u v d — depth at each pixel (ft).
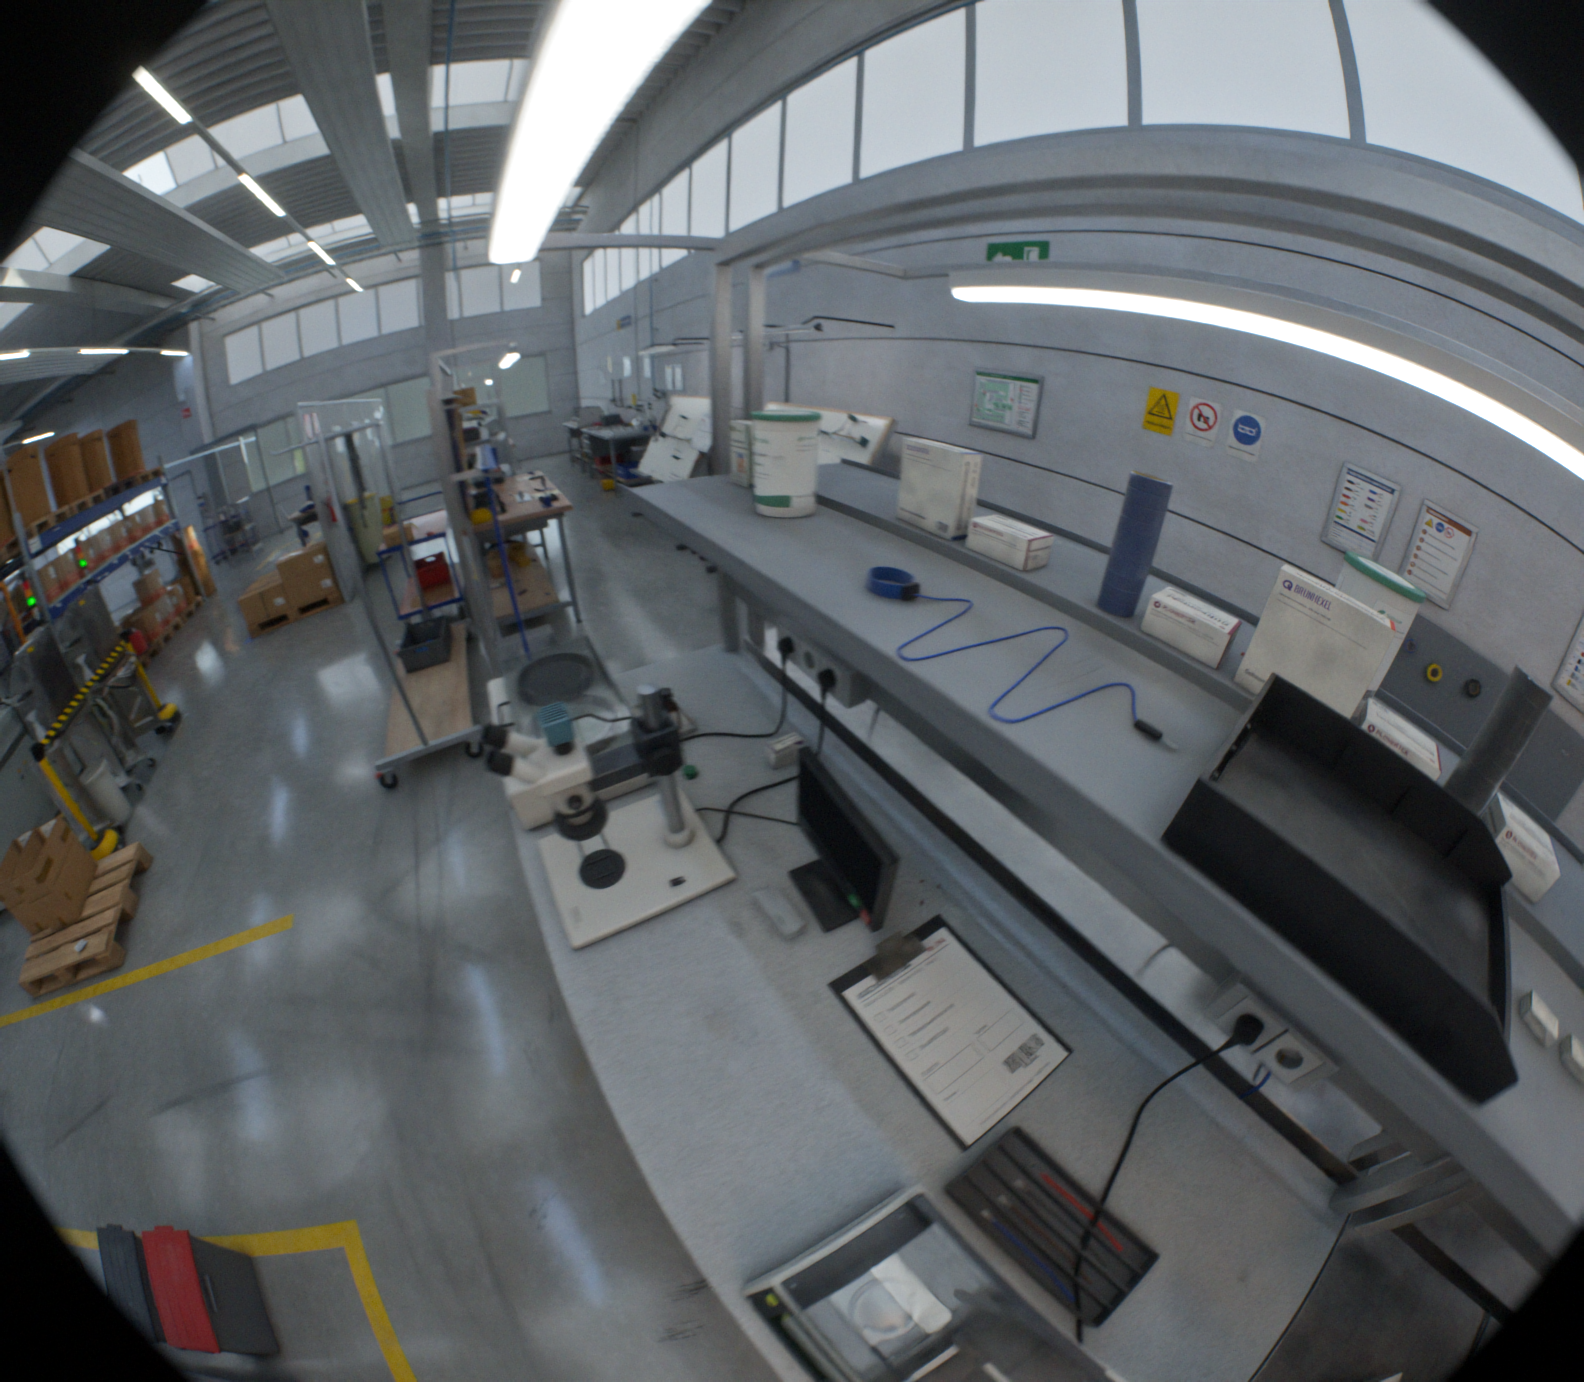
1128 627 1.974
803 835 3.218
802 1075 2.012
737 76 8.678
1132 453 6.433
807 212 2.132
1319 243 2.825
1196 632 1.752
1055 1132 1.724
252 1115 2.382
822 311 10.630
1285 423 4.396
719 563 2.441
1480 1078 0.300
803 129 8.393
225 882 4.651
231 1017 3.164
